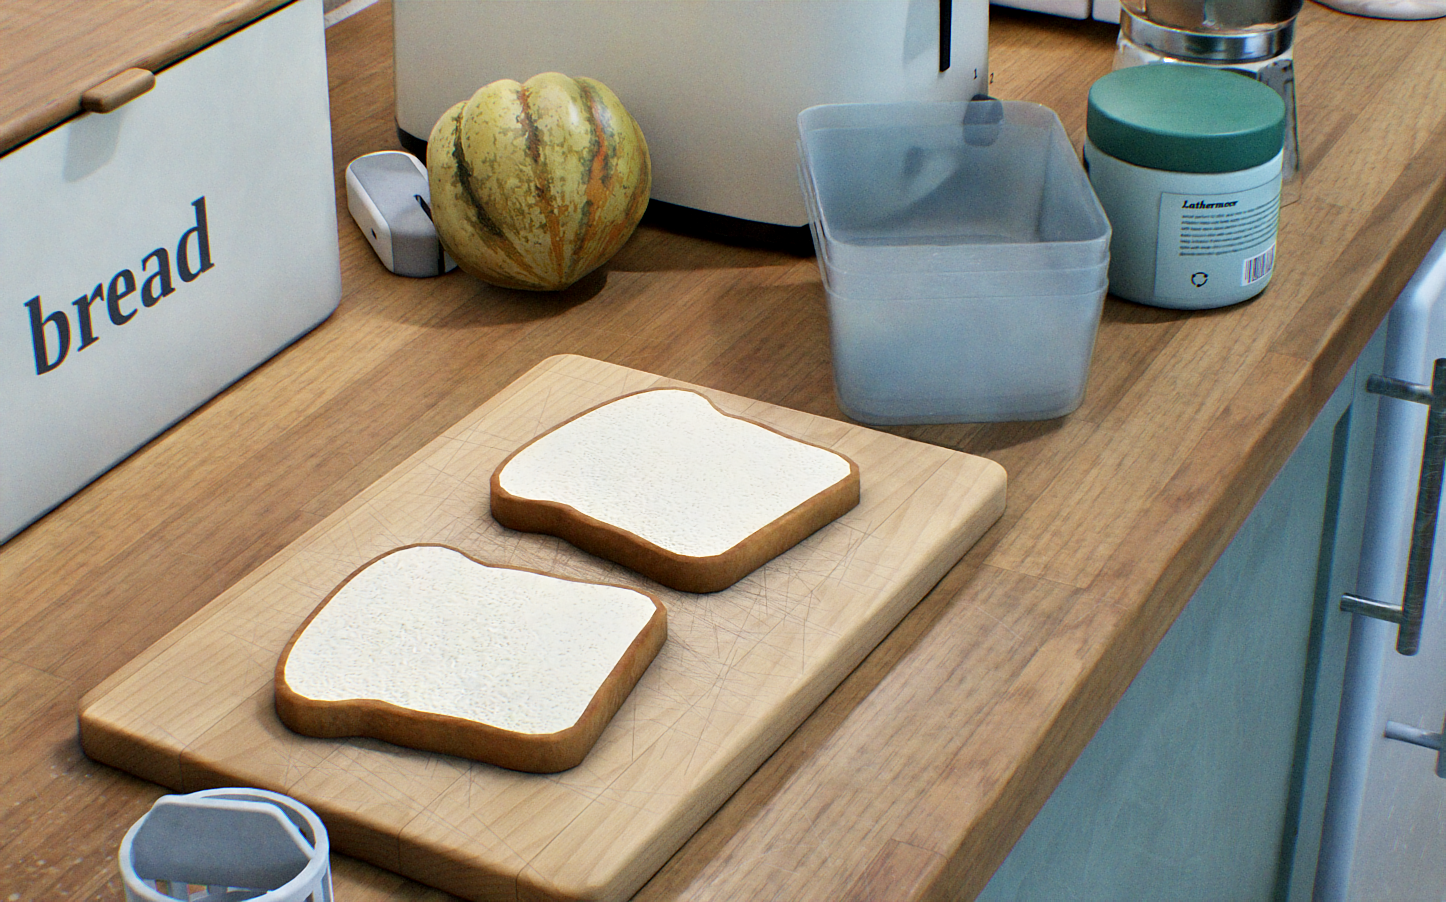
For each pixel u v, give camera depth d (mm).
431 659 885
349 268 1222
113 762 881
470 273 1179
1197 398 1108
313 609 936
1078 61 1447
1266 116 1153
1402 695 1553
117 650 947
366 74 1435
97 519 1027
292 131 1113
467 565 936
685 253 1232
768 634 922
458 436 1045
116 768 884
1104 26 1496
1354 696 1477
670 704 885
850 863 840
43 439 1013
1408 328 1368
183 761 862
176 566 997
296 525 1022
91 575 991
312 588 948
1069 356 1141
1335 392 1285
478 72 1267
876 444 1037
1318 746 1445
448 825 828
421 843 822
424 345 1153
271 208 1113
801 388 1117
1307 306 1183
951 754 891
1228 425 1087
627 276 1212
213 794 797
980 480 1013
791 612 934
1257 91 1178
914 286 1201
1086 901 1115
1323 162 1327
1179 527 1017
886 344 1152
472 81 1271
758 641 918
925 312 1178
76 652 946
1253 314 1176
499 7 1245
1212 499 1038
